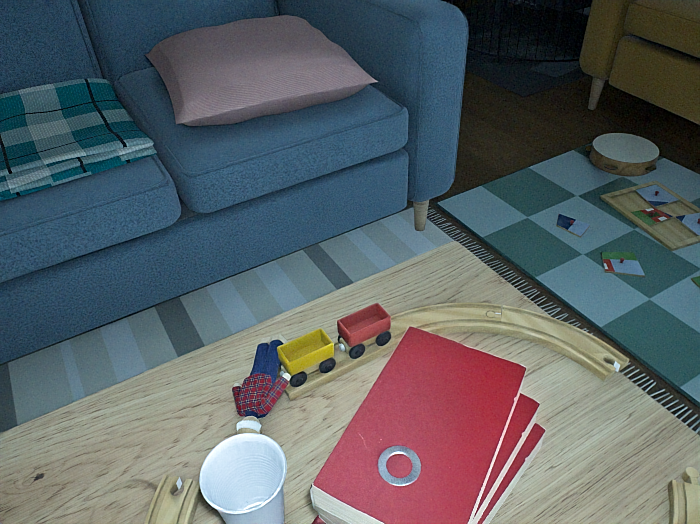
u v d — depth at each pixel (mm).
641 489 531
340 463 421
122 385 647
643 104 2138
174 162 1090
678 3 1676
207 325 1316
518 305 724
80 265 1049
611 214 1595
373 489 404
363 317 662
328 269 1455
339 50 1190
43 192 988
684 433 574
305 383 625
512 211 1623
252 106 1110
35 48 1365
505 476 464
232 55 1136
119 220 1005
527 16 2983
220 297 1388
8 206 961
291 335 698
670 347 1215
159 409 620
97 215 980
